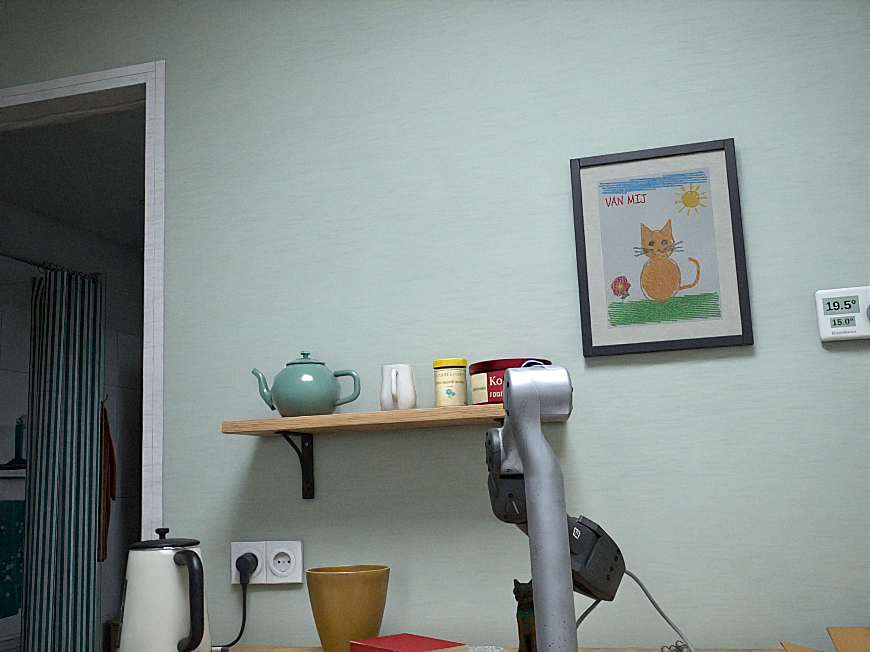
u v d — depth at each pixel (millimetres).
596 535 1416
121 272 5289
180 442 1967
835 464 1617
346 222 1937
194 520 1932
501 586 1742
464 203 1873
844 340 1643
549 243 1813
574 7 1871
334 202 1952
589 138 1823
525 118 1865
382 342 1877
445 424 1767
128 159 3970
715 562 1647
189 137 2072
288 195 1983
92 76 2162
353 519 1839
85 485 3329
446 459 1806
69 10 2214
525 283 1815
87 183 4250
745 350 1686
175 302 2020
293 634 1838
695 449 1684
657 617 1659
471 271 1848
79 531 3299
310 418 1709
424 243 1884
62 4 2223
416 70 1945
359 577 1595
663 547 1674
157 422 1983
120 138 3735
